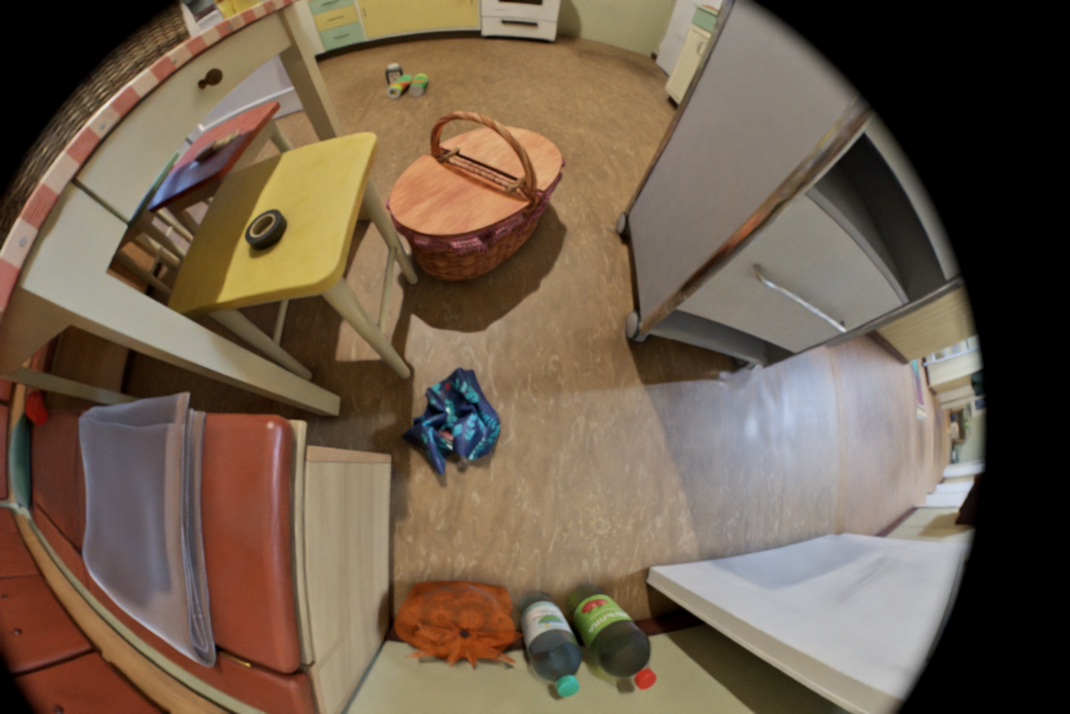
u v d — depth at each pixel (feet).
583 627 1.698
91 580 0.847
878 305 0.602
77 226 0.260
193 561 0.817
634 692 1.254
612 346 2.378
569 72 3.003
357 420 2.389
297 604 0.941
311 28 2.269
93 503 0.819
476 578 2.221
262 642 0.800
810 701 0.467
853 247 0.477
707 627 1.779
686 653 1.516
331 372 2.444
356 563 1.502
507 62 3.075
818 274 0.789
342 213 1.000
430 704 1.294
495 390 2.372
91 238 0.337
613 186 2.584
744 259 1.005
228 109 2.461
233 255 1.011
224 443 0.883
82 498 0.899
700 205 1.171
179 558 0.733
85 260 0.347
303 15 1.755
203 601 0.797
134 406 0.840
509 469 2.303
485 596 1.912
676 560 2.156
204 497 0.866
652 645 1.740
